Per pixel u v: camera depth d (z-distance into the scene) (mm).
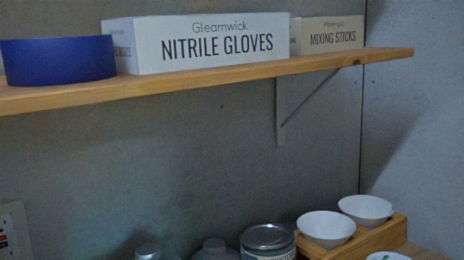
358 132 1051
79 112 630
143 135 700
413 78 910
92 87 394
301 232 877
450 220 901
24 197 607
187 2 701
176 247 785
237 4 761
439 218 922
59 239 649
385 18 939
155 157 722
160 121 714
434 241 943
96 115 646
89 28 615
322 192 1011
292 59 588
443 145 882
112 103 658
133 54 479
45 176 619
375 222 875
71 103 384
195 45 513
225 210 839
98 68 442
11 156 586
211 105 770
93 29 619
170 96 716
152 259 606
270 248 722
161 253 642
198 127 762
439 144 889
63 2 588
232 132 811
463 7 797
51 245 644
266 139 868
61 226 647
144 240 740
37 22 573
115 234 705
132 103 678
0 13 546
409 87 922
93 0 611
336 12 920
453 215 893
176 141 740
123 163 688
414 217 974
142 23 469
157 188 736
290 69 538
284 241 746
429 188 928
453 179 878
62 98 378
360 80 1015
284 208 942
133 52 478
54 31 588
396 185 999
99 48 441
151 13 668
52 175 624
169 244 774
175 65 503
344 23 696
